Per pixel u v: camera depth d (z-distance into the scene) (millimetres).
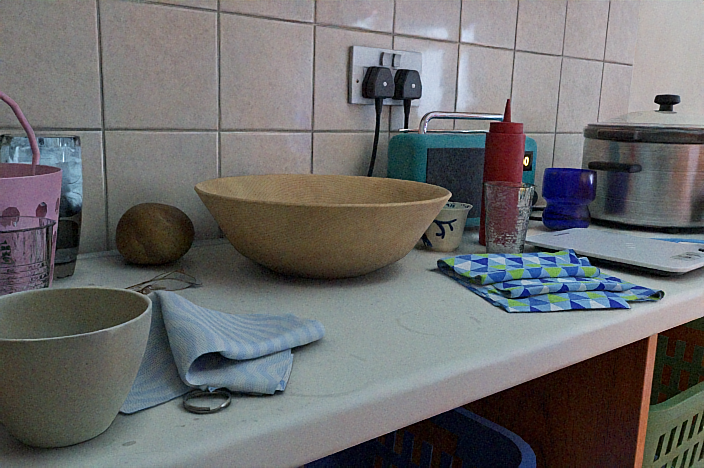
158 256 739
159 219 732
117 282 686
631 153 1083
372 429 444
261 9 883
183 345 435
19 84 717
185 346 434
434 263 819
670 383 1368
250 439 382
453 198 982
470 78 1159
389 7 1019
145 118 809
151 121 814
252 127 904
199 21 832
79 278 698
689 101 1692
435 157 950
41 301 403
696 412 1002
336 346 519
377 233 661
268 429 391
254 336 496
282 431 396
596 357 775
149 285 646
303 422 405
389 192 873
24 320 396
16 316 392
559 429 825
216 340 438
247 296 650
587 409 791
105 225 801
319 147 979
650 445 922
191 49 831
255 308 611
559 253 799
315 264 676
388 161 998
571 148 1387
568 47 1322
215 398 420
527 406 861
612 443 769
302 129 956
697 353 1327
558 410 824
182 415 395
